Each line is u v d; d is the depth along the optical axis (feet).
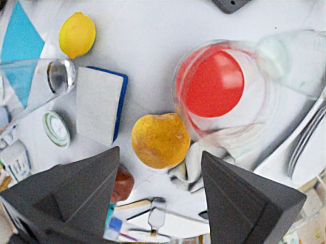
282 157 0.580
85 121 0.550
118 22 0.412
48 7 0.343
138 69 0.506
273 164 0.615
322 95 0.305
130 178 0.656
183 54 0.452
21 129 0.910
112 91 0.463
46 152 0.955
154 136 0.416
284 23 0.273
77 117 0.548
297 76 0.370
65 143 0.741
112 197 0.603
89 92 0.477
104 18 0.405
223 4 0.299
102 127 0.550
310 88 0.367
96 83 0.455
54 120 0.683
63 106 0.652
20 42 0.442
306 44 0.272
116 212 1.269
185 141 0.450
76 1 0.349
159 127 0.420
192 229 1.189
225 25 0.365
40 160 1.095
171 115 0.478
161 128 0.418
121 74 0.483
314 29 0.198
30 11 0.327
